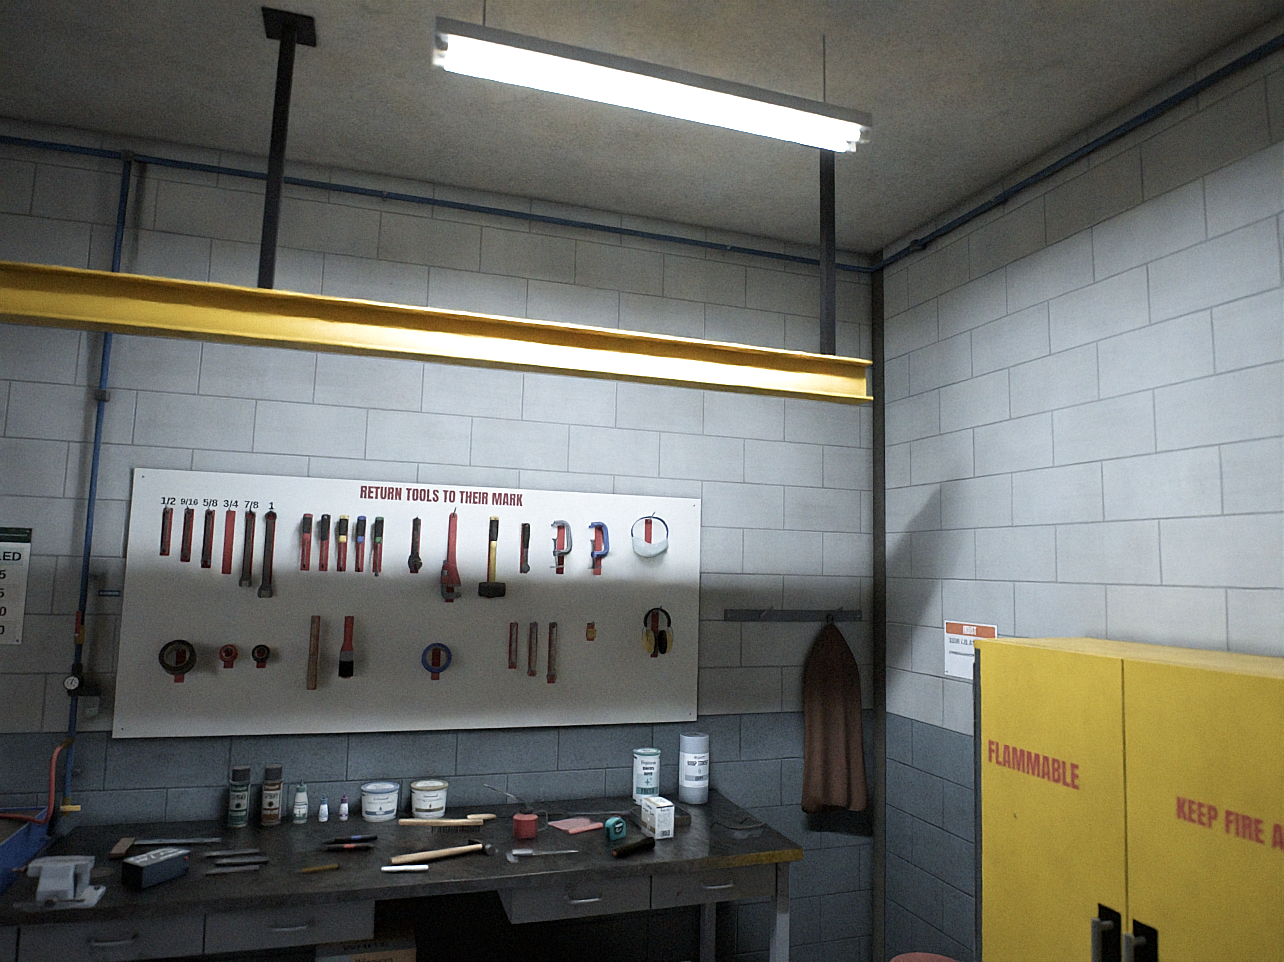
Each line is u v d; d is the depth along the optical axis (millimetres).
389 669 3131
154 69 2601
